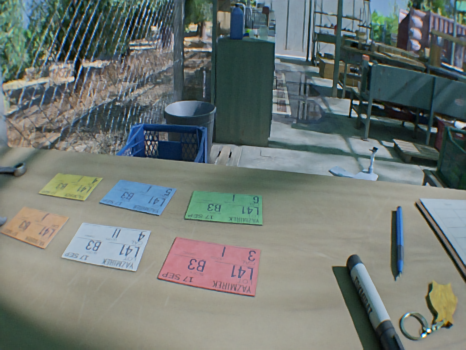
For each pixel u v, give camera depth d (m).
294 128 3.685
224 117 3.062
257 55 2.830
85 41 4.115
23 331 0.195
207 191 0.429
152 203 0.390
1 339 0.178
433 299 0.257
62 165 0.469
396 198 0.439
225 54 2.852
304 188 0.451
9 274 0.245
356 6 9.585
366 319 0.250
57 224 0.330
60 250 0.295
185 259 0.308
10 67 3.321
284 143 3.248
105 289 0.261
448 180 1.751
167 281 0.282
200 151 1.258
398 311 0.254
